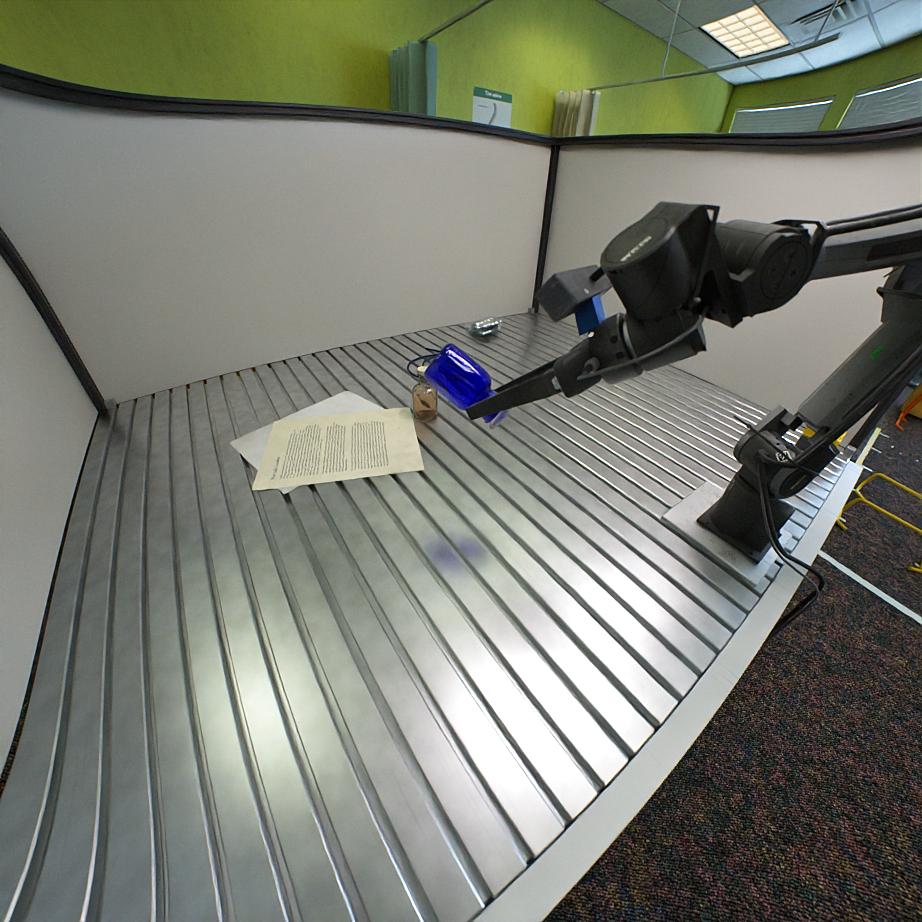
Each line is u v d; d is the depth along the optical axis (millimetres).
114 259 621
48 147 495
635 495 568
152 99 518
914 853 821
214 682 333
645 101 3994
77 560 430
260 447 636
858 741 1013
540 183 1071
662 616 407
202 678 335
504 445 664
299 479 571
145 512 516
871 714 1073
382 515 519
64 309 613
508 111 3278
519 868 239
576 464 625
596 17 3112
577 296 276
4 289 495
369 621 395
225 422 701
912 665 1200
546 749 304
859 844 828
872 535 1749
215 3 1899
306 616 395
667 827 878
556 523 517
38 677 316
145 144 555
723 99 4634
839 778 940
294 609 413
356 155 766
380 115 729
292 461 606
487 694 340
